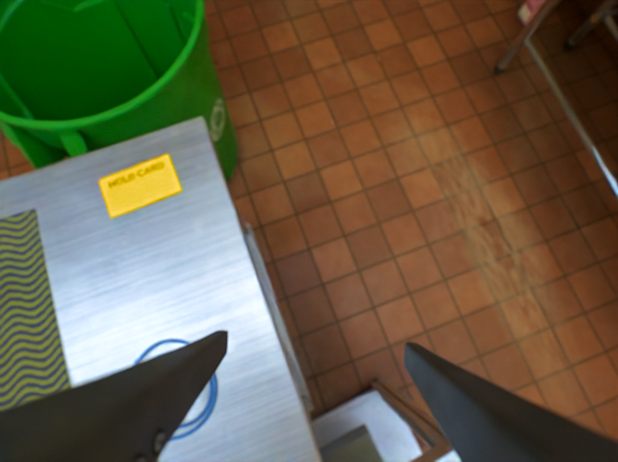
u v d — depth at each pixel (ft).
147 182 2.080
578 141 5.433
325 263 4.963
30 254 1.980
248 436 1.779
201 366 0.293
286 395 1.825
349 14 5.943
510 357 4.692
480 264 4.978
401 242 5.042
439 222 5.115
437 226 5.101
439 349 4.708
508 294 4.884
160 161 2.112
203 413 1.783
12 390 1.814
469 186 5.247
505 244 5.048
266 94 5.577
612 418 4.530
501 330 4.772
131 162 2.117
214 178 2.098
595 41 5.859
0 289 1.934
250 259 1.990
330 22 5.903
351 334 4.743
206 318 1.911
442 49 5.798
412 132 5.445
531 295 4.883
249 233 4.225
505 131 5.462
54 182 2.084
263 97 5.564
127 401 0.186
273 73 5.667
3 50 3.303
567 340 4.749
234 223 2.035
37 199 2.059
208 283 1.955
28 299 1.923
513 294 4.885
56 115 3.953
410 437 4.041
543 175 5.298
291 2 5.990
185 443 1.770
